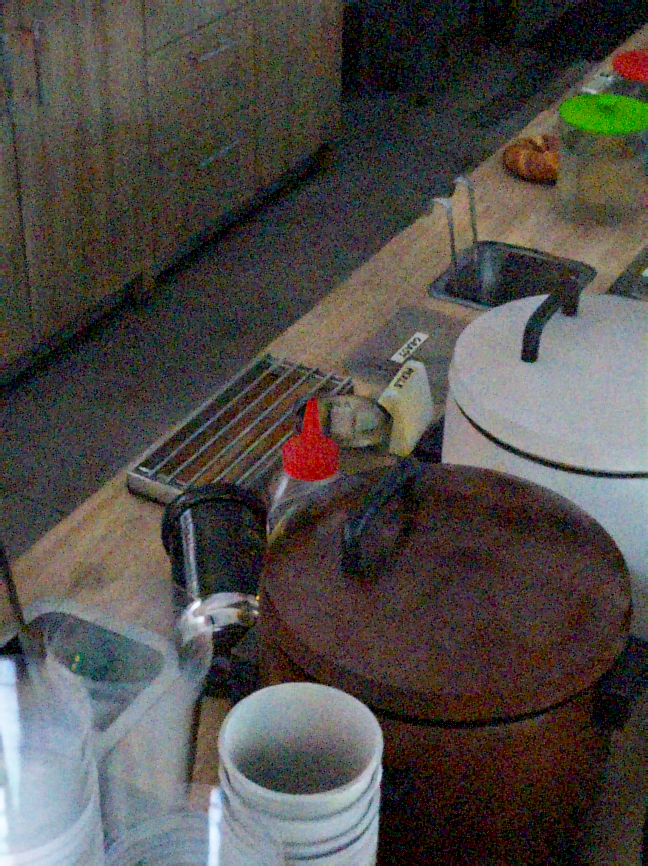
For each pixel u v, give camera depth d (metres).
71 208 3.211
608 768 1.168
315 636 0.960
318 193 4.164
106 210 3.330
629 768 1.169
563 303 1.253
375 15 4.689
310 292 3.688
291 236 3.940
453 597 0.978
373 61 5.041
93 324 3.506
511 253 1.902
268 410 1.529
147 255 3.534
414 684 0.928
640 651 0.998
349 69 4.973
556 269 1.881
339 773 0.881
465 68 5.007
